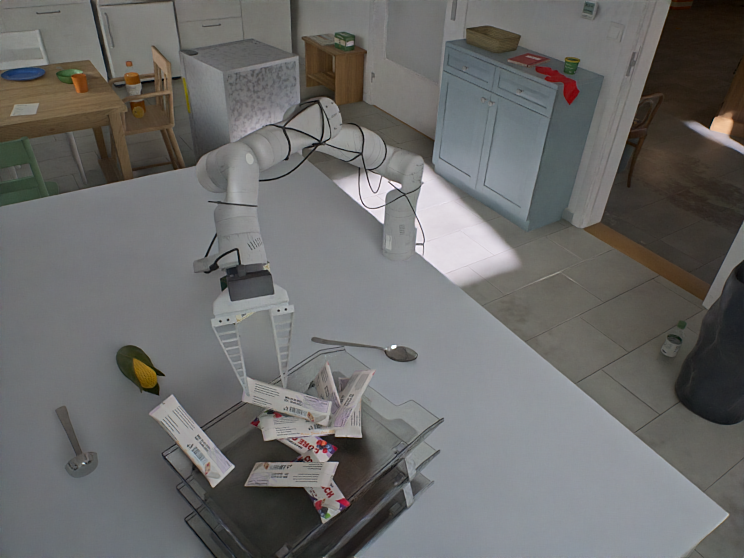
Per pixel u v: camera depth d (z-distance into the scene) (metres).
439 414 1.243
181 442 0.861
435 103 4.255
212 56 3.058
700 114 5.187
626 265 3.153
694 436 2.217
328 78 5.139
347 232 1.820
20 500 1.036
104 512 1.026
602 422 1.245
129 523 1.011
